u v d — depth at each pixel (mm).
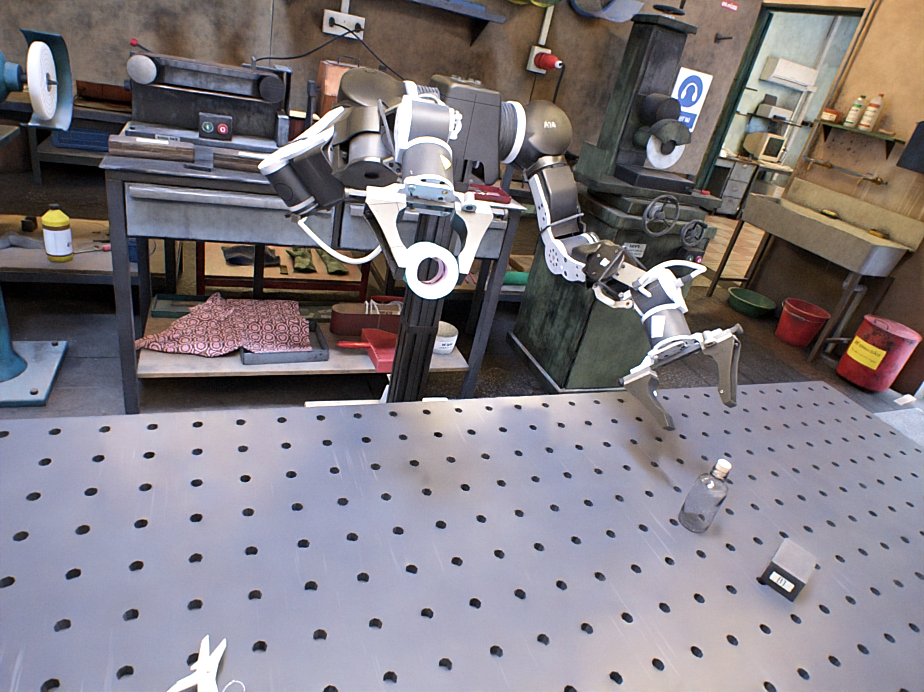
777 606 624
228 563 533
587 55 2351
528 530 652
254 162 1627
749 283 4404
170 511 571
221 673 444
